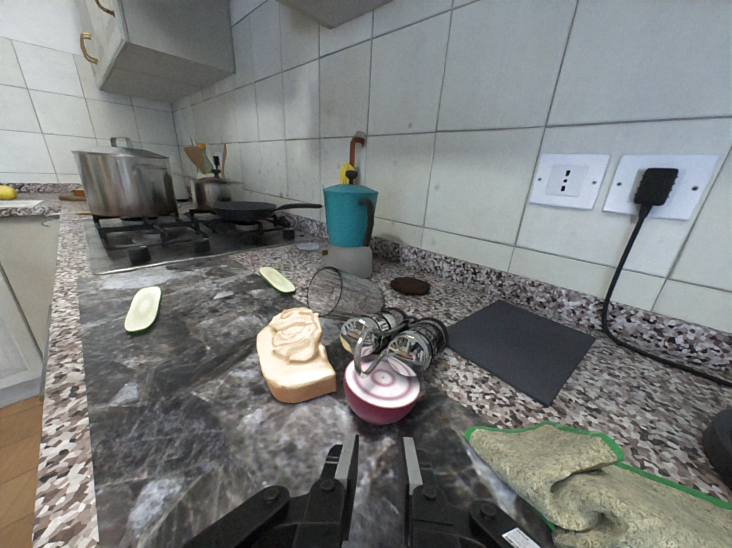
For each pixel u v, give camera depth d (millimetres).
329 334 366
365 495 187
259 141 1054
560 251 447
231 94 1125
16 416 1180
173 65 1013
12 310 1118
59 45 1353
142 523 166
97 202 749
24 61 1294
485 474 205
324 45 708
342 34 660
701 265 345
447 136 536
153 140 1710
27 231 1088
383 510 180
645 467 219
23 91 1315
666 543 133
